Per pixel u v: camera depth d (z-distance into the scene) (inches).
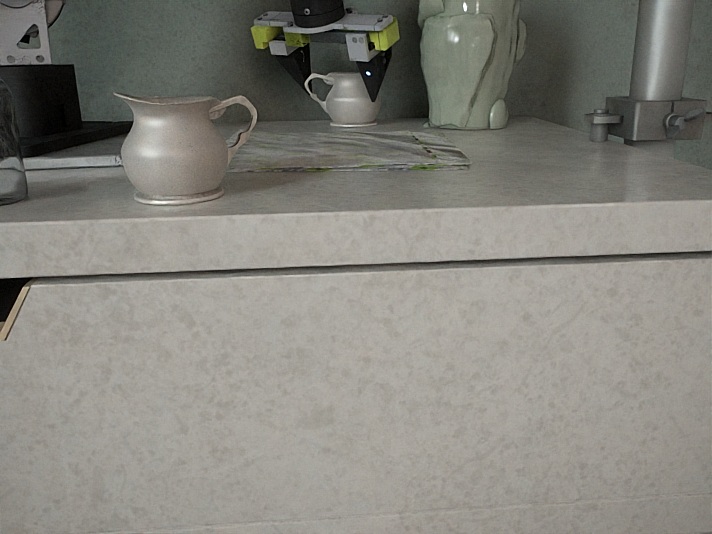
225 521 17.18
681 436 17.53
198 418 16.19
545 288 15.87
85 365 15.51
